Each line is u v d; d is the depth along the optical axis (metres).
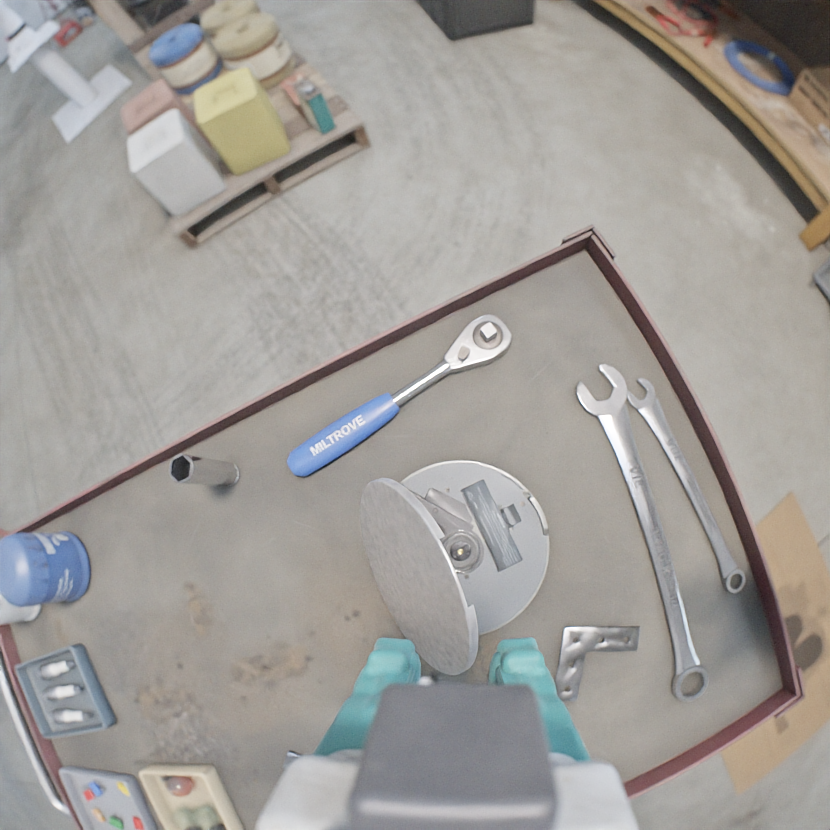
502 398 0.322
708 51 0.884
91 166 1.868
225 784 0.311
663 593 0.251
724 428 0.911
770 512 0.819
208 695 0.335
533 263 0.317
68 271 1.714
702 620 0.240
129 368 1.476
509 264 1.174
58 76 1.793
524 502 0.292
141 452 1.388
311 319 1.309
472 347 0.324
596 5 1.279
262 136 1.234
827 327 0.833
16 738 1.330
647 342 0.298
